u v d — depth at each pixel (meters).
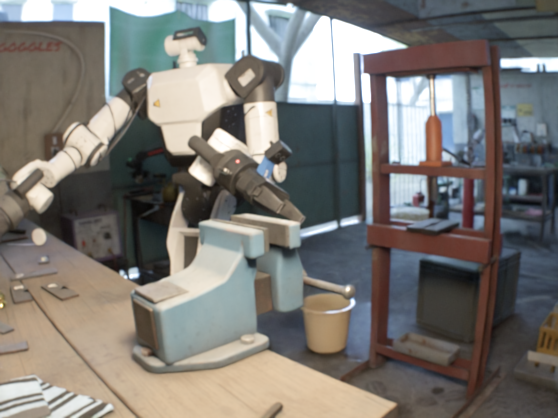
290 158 4.972
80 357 0.582
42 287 0.870
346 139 5.584
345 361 2.258
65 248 1.240
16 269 1.018
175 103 1.278
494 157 1.570
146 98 1.395
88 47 3.270
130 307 0.779
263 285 0.661
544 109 6.322
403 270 3.732
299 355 2.357
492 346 2.231
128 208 3.751
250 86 1.221
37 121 3.072
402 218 3.547
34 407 0.424
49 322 0.697
